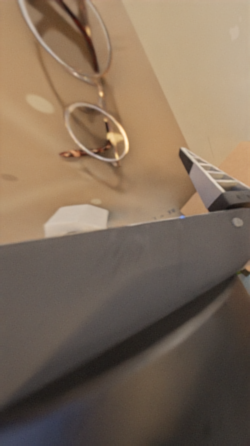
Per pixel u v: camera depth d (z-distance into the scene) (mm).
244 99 168
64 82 94
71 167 124
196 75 129
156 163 162
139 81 112
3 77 82
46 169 117
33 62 84
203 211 197
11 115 91
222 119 170
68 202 140
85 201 148
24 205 124
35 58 83
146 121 131
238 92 159
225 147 200
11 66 81
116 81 106
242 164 186
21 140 100
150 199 189
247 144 196
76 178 131
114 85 106
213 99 150
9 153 101
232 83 150
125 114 120
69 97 99
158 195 192
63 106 100
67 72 92
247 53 139
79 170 129
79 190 139
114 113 116
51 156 113
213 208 84
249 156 184
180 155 101
